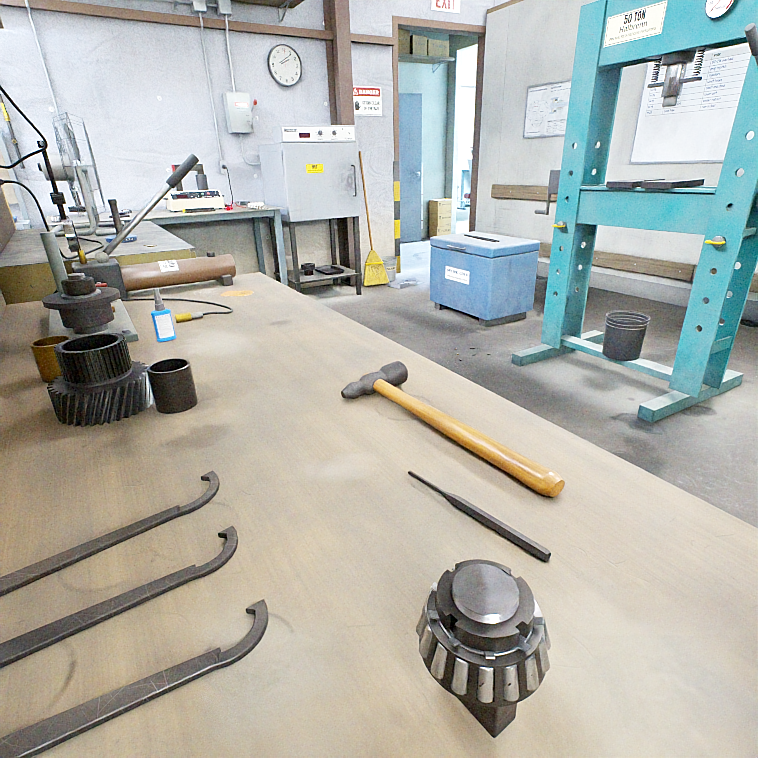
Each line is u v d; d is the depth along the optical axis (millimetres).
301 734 323
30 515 534
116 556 474
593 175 2956
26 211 3872
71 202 4050
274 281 1538
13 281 1460
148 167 4236
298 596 423
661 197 2481
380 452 624
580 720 326
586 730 321
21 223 3672
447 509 520
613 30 2499
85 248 1715
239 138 4506
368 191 5310
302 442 652
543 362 3215
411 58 6884
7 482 592
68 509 541
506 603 287
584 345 3137
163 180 4327
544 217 5262
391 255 5723
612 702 336
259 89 4454
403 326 3992
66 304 987
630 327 2794
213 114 4339
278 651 377
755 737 317
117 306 1251
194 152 4359
